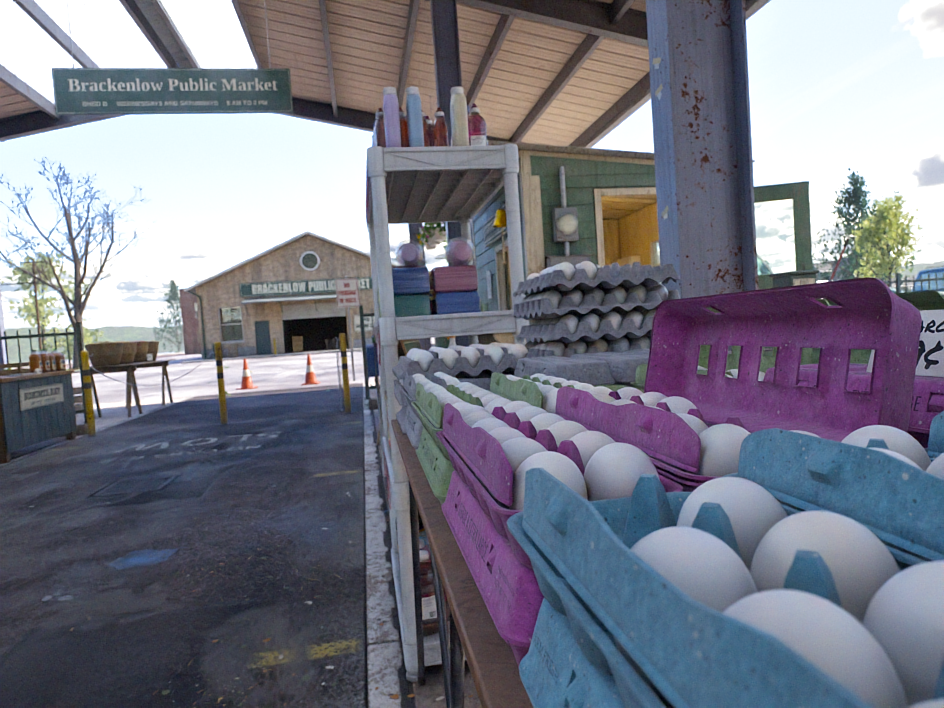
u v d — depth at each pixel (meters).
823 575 0.180
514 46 8.674
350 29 8.828
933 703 0.112
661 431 0.410
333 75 10.034
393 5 8.038
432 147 1.711
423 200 2.197
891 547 0.254
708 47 2.111
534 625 0.347
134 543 3.184
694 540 0.198
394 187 1.972
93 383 9.426
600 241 5.703
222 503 3.867
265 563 2.768
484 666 0.394
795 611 0.146
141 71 6.566
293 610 2.268
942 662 0.141
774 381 0.517
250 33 9.372
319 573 2.607
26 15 8.393
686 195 2.114
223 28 9.362
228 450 5.785
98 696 1.787
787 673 0.117
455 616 0.477
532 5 7.252
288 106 6.826
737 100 2.116
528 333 1.539
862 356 0.911
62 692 1.821
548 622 0.300
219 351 7.621
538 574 0.297
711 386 0.615
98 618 2.312
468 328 1.748
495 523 0.409
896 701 0.137
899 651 0.157
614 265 1.376
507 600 0.366
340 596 2.362
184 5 8.801
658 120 2.119
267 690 1.759
